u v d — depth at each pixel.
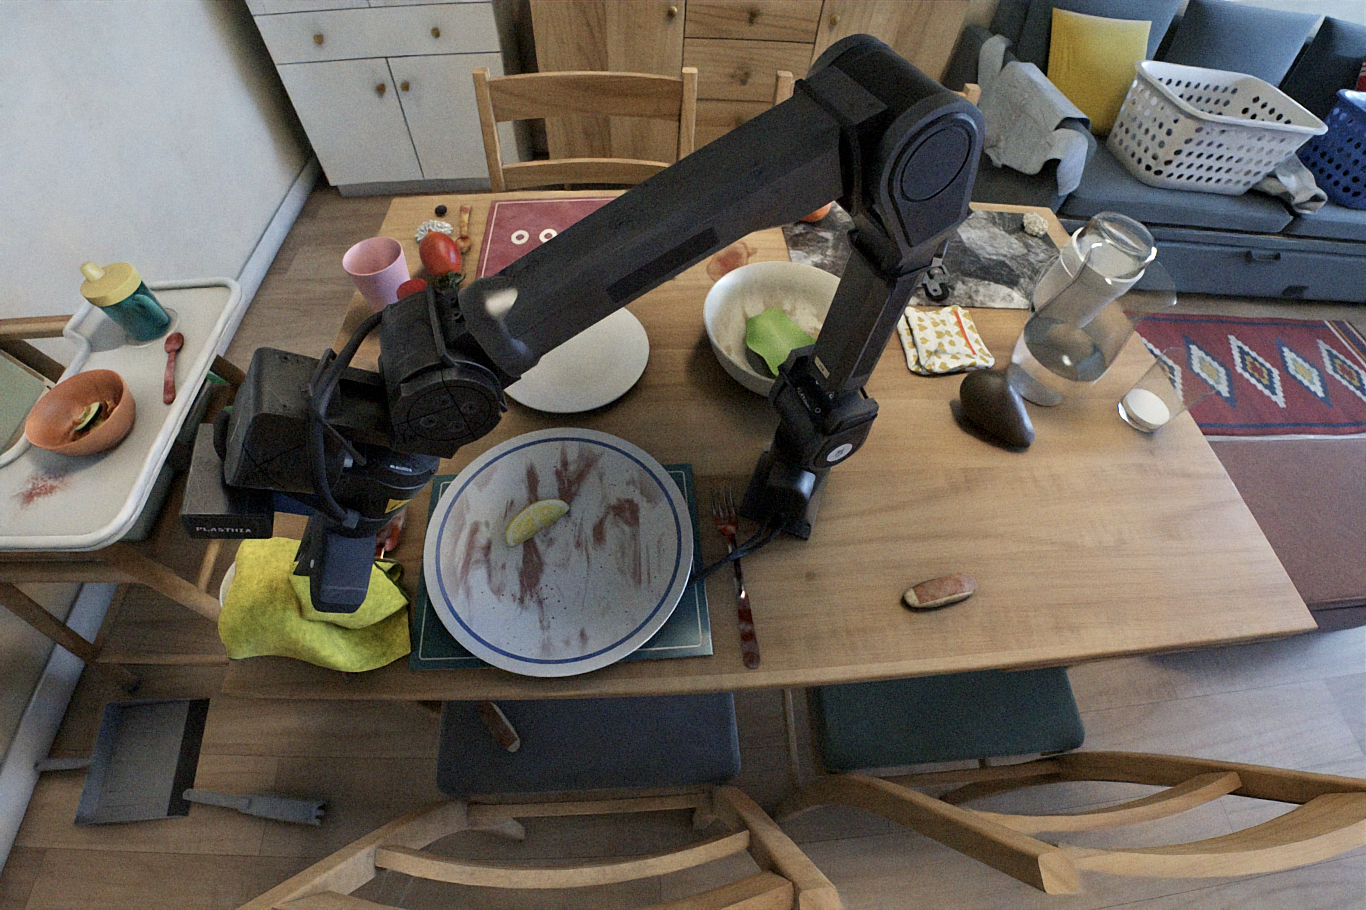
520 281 0.277
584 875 0.457
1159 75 1.622
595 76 0.919
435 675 0.507
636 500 0.593
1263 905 0.988
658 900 0.998
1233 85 1.639
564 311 0.273
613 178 1.067
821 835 1.065
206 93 1.559
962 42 1.949
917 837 1.064
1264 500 1.058
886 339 0.411
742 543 0.591
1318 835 0.349
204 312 0.785
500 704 0.762
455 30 1.635
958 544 0.597
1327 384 1.807
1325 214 1.679
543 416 0.667
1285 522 1.031
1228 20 1.698
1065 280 0.724
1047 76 1.726
